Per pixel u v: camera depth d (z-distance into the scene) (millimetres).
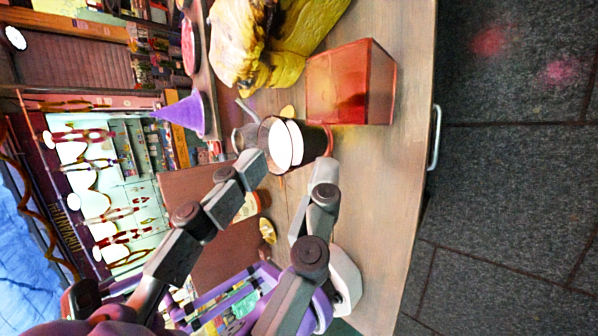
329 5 184
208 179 393
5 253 1388
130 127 3533
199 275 401
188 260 61
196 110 404
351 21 199
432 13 142
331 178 75
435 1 138
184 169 352
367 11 182
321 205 64
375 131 214
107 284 2614
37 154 1913
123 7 993
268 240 504
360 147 235
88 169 1674
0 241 1363
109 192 3403
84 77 2236
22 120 1775
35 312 1482
